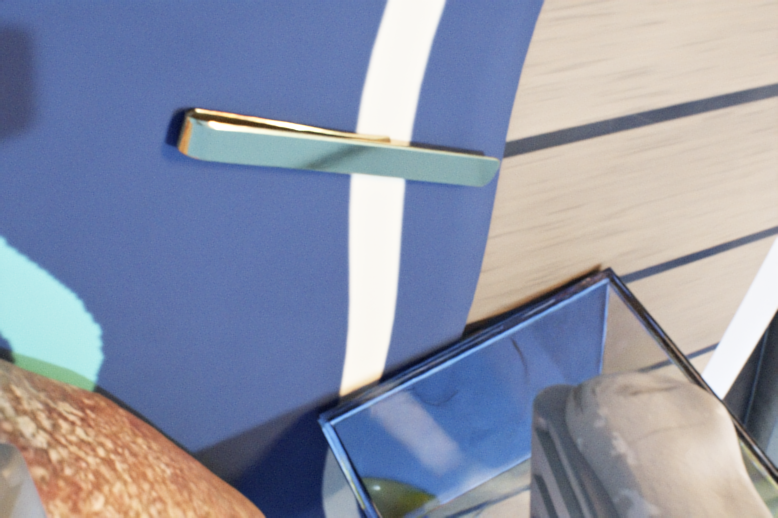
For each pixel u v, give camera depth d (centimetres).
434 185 15.2
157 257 13.7
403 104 13.5
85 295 13.6
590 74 15.0
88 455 12.2
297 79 12.3
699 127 17.5
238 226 13.9
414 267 16.6
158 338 15.1
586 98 15.4
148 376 15.7
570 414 5.7
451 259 16.9
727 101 17.2
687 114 17.0
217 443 18.2
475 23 12.9
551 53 14.2
